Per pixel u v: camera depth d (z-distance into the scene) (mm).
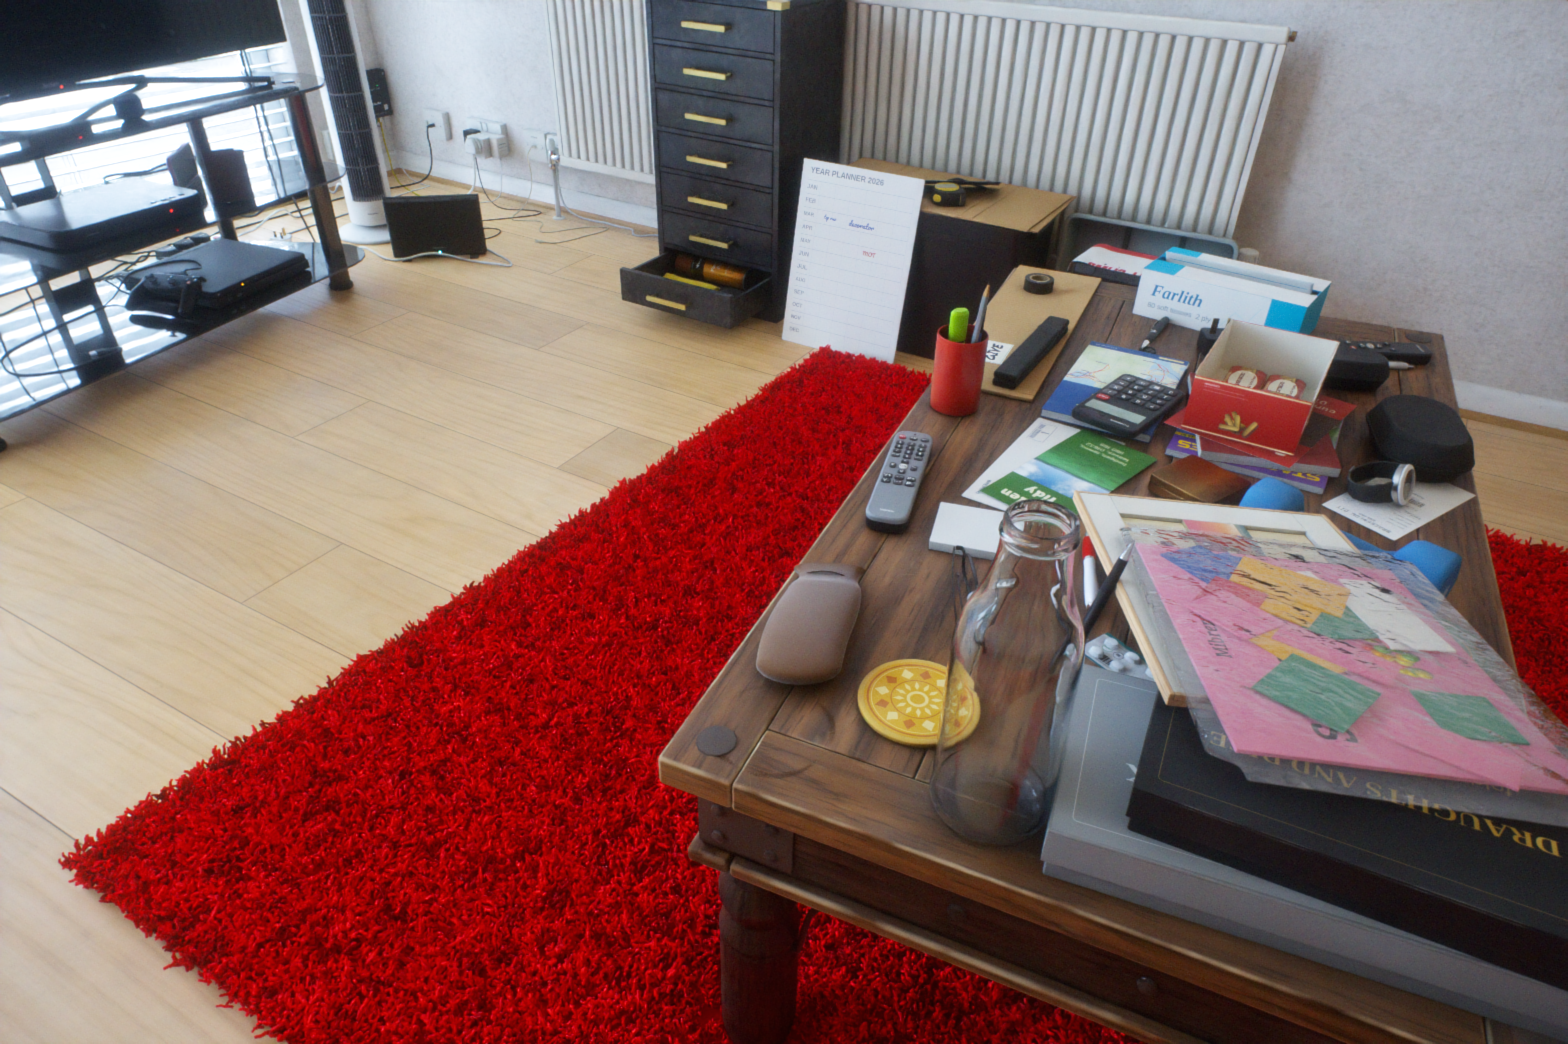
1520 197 2023
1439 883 612
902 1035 1050
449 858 1205
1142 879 683
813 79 2382
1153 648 755
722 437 2038
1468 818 653
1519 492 1984
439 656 1508
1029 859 730
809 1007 1075
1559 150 1961
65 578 1673
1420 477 1159
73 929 1159
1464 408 2231
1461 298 2150
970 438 1232
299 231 3053
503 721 1402
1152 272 1515
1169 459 1201
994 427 1256
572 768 1326
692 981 1091
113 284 2462
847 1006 1071
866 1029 1050
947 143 2456
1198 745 697
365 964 1095
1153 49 2141
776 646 873
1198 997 726
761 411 2139
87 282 2411
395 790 1293
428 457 2008
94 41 2136
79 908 1181
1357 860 624
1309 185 2190
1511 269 2085
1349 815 652
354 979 1081
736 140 2390
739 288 2606
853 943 1122
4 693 1458
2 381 2043
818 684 873
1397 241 2159
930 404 1295
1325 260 2242
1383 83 2045
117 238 2121
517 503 1880
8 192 2220
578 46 2866
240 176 2312
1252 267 1531
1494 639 944
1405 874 617
